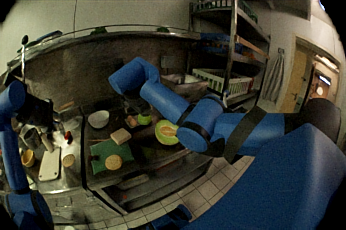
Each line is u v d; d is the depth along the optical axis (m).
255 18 0.730
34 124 0.190
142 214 0.902
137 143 0.633
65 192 0.313
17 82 0.095
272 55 1.092
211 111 0.251
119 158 0.517
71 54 0.575
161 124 0.645
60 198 0.331
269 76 1.190
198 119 0.238
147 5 0.665
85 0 0.409
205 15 0.805
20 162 0.092
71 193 0.335
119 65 0.333
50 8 0.265
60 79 0.601
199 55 1.166
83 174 0.441
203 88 0.788
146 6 0.667
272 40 0.992
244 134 0.180
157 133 0.597
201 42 0.941
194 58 1.153
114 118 0.827
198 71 1.083
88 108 0.813
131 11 0.641
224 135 0.213
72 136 0.617
